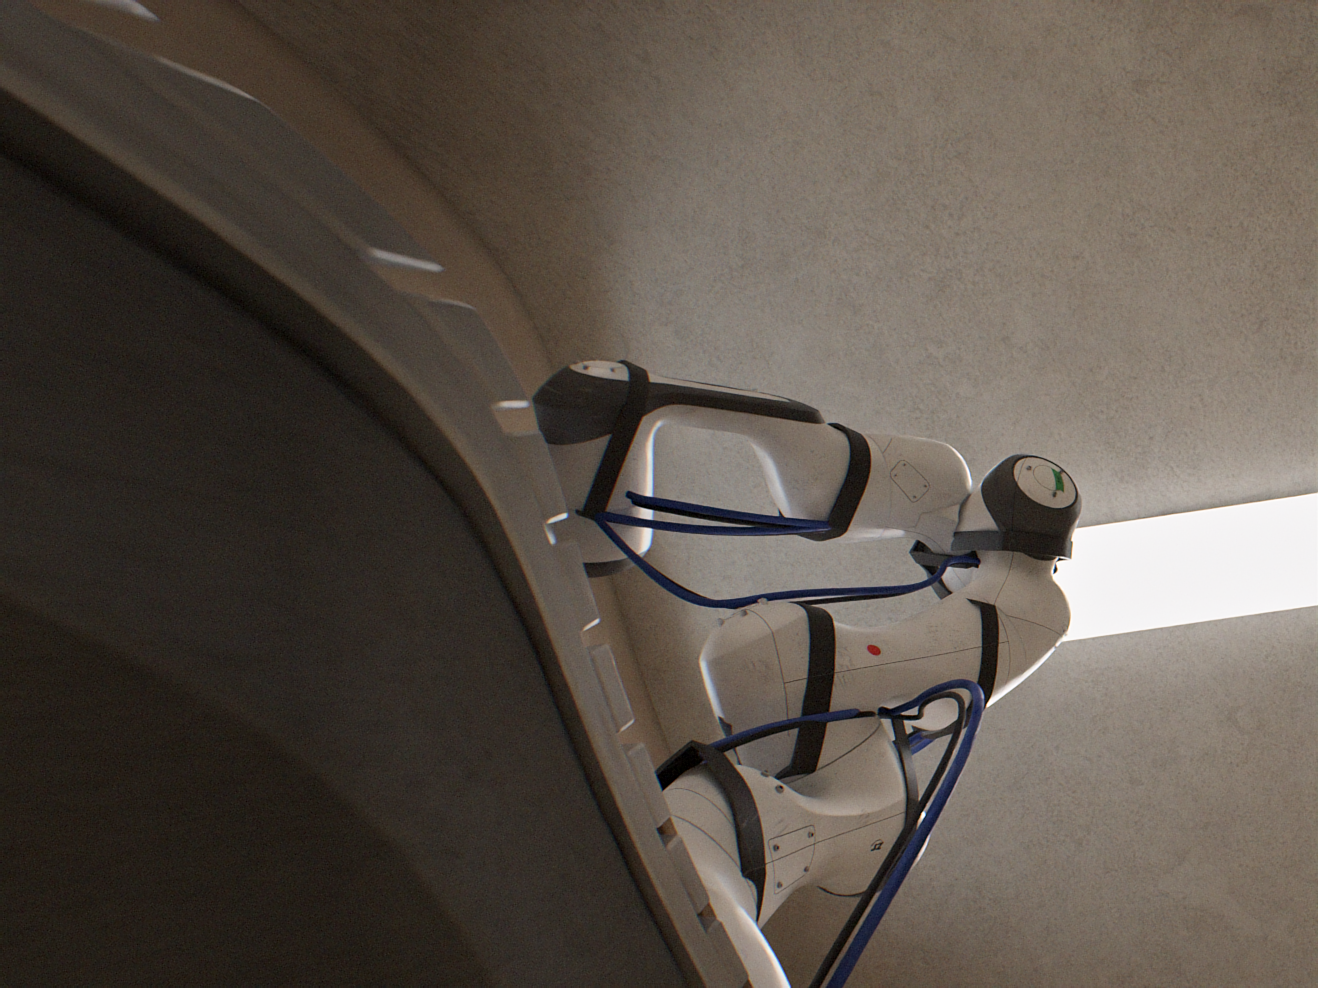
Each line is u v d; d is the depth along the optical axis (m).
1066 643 2.039
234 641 0.205
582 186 1.728
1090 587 1.916
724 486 1.937
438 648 0.225
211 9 1.660
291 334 0.221
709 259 1.780
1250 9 1.634
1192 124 1.703
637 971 0.266
